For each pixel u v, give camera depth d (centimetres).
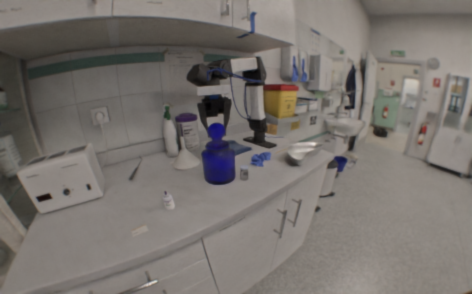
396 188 167.2
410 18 172.7
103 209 37.7
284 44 73.0
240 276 61.9
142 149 73.6
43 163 29.0
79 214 33.9
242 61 59.7
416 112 229.2
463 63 127.5
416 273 64.1
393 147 309.7
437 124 195.1
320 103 169.5
